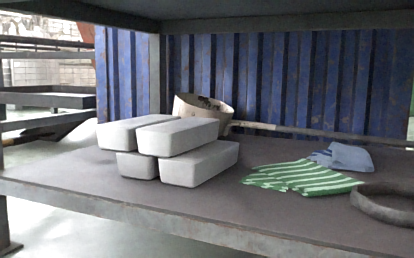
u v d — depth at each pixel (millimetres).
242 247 461
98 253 702
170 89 1220
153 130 601
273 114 1077
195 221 485
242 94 1126
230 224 462
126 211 533
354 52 975
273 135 1087
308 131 895
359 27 888
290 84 1059
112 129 632
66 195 581
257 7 858
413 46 894
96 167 704
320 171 666
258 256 701
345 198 554
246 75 1109
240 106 1134
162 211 504
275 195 562
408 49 899
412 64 900
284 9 880
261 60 1082
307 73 1019
